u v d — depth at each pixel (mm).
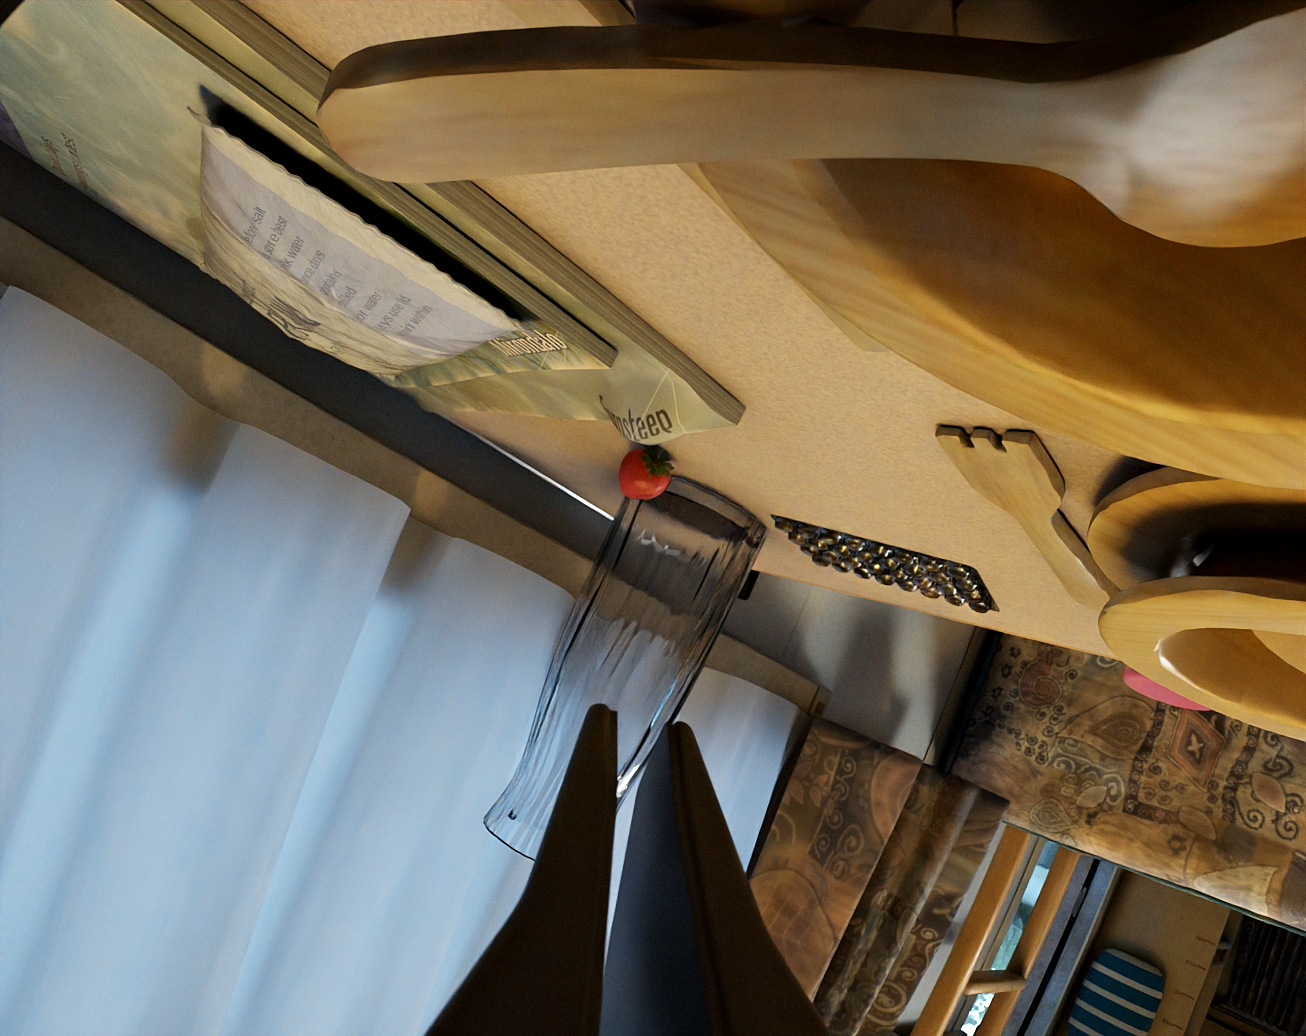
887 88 62
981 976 1006
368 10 134
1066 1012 1596
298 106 172
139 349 378
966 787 786
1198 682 189
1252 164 62
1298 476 85
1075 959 1592
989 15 71
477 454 547
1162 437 95
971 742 958
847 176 83
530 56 64
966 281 93
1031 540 249
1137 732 800
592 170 161
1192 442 92
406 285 232
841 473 274
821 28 62
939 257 92
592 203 175
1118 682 847
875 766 667
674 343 232
